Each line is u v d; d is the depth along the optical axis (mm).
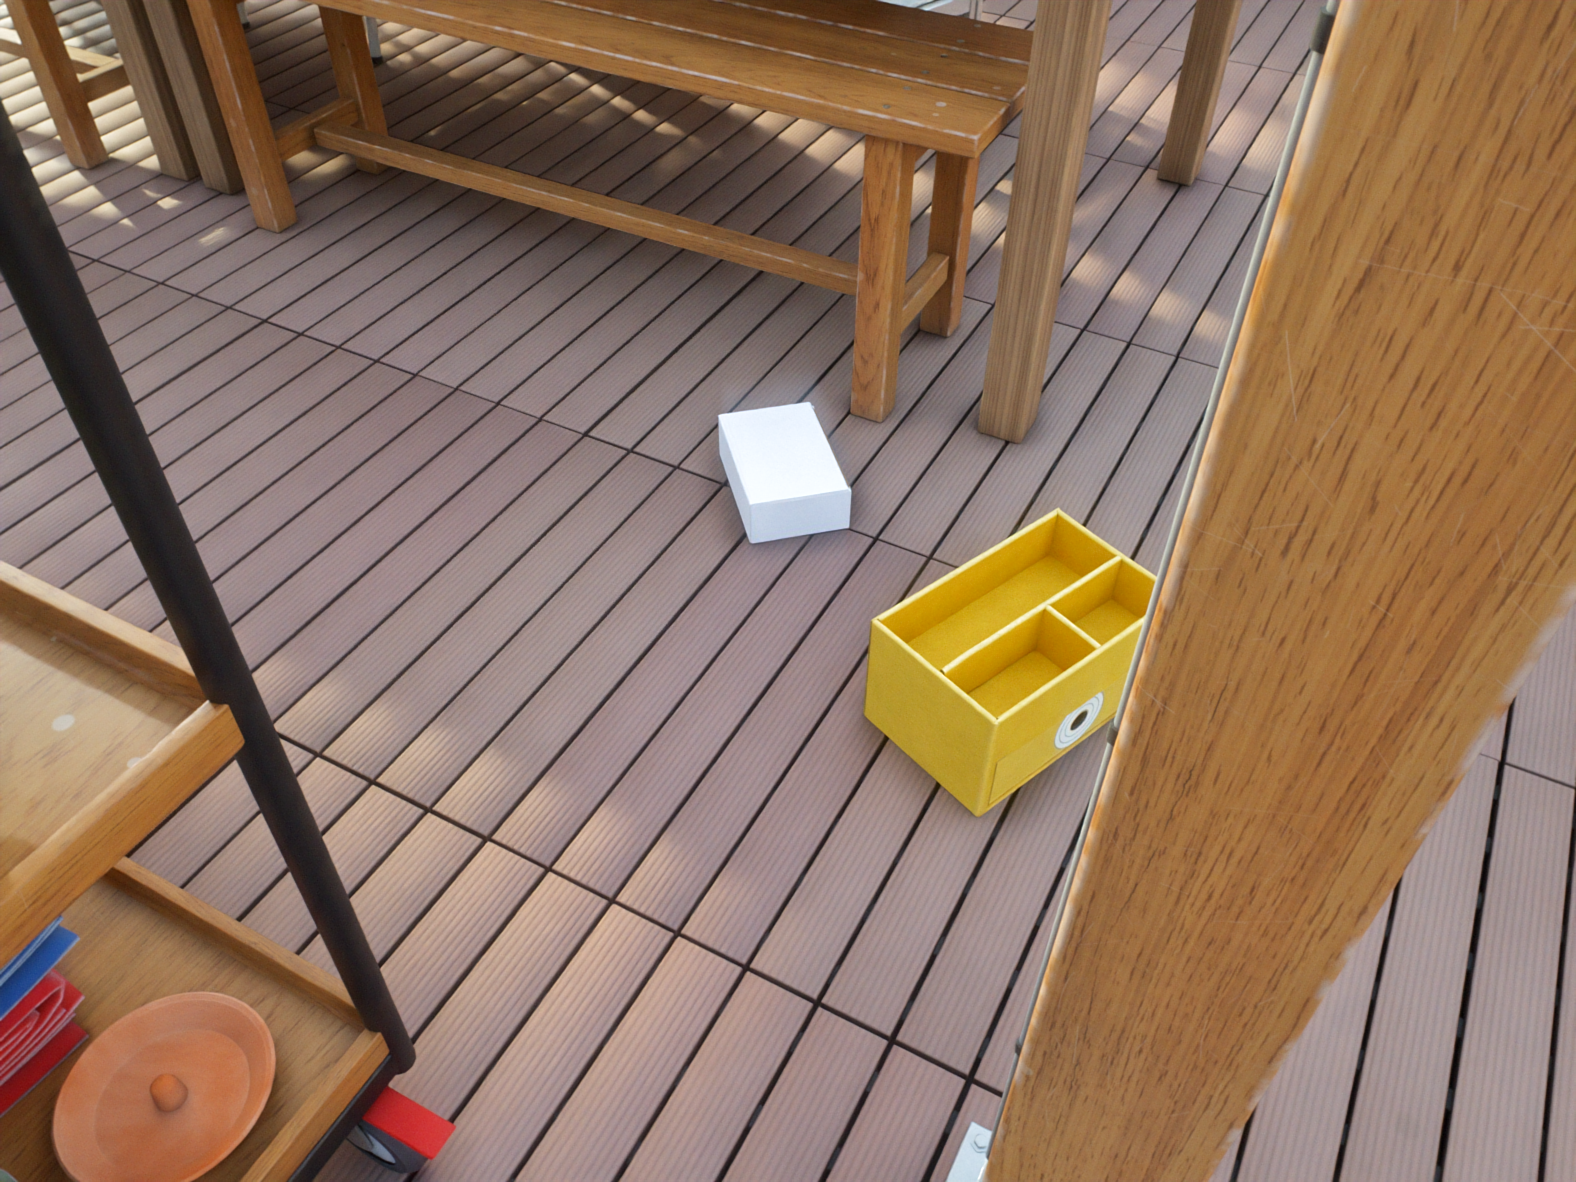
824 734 1360
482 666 1427
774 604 1503
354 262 2067
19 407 1763
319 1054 922
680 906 1205
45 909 591
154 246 2091
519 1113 1059
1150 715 455
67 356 504
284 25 2802
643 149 2381
